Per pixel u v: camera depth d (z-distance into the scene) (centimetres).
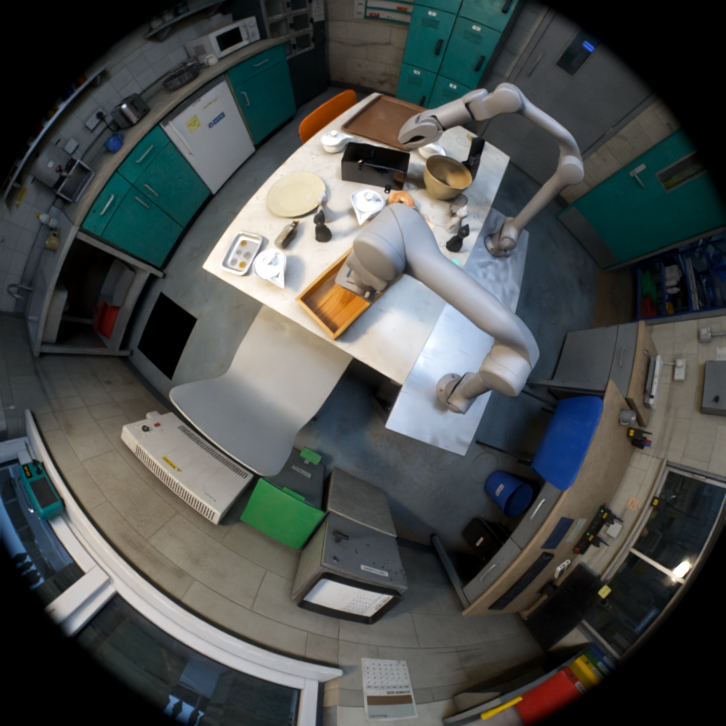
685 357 43.8
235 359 88.5
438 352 70.2
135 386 111.4
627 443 68.4
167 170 77.0
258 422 75.6
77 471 36.4
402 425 69.5
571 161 24.0
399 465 136.3
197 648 20.2
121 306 107.7
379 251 20.6
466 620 65.4
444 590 90.1
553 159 108.8
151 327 129.1
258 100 87.8
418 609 71.2
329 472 134.4
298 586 58.4
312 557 67.6
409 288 62.9
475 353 70.8
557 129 19.9
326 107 58.5
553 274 143.9
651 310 131.3
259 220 61.1
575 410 76.1
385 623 58.4
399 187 60.9
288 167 61.6
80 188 38.5
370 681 26.7
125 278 100.7
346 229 62.3
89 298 98.8
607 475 67.3
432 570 108.1
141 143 47.9
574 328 144.4
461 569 116.4
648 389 61.4
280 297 61.2
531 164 130.8
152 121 42.3
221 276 60.4
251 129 107.1
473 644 47.0
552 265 144.0
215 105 67.7
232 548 66.3
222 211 132.5
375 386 136.2
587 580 44.0
